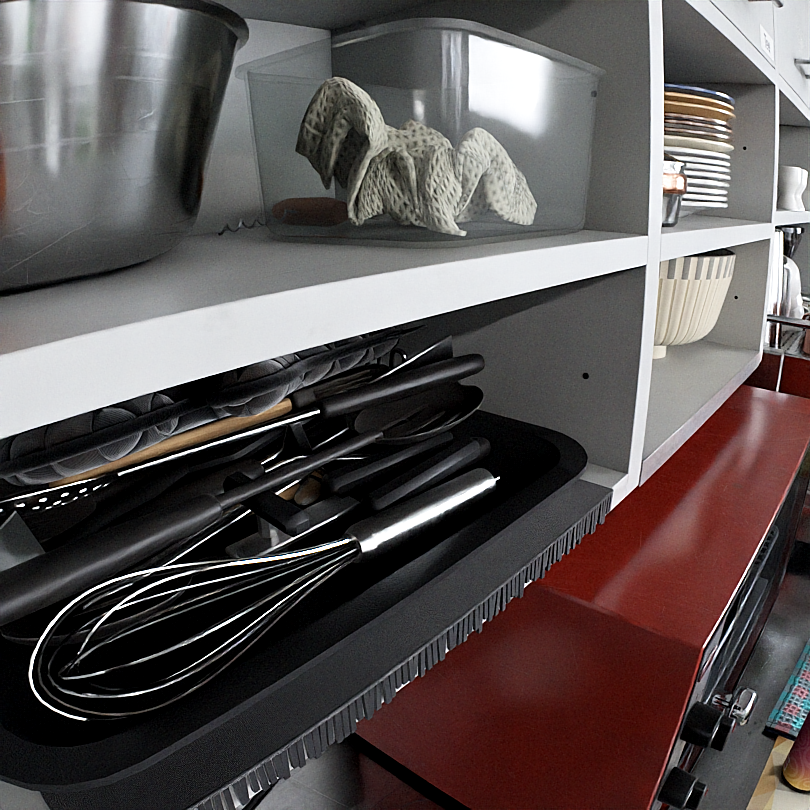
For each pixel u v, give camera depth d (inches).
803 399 28.69
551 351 17.66
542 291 17.33
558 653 16.06
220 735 8.51
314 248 11.75
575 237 13.52
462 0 16.13
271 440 15.47
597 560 16.80
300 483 15.37
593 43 14.13
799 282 38.45
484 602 11.91
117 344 5.67
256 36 17.68
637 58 13.53
